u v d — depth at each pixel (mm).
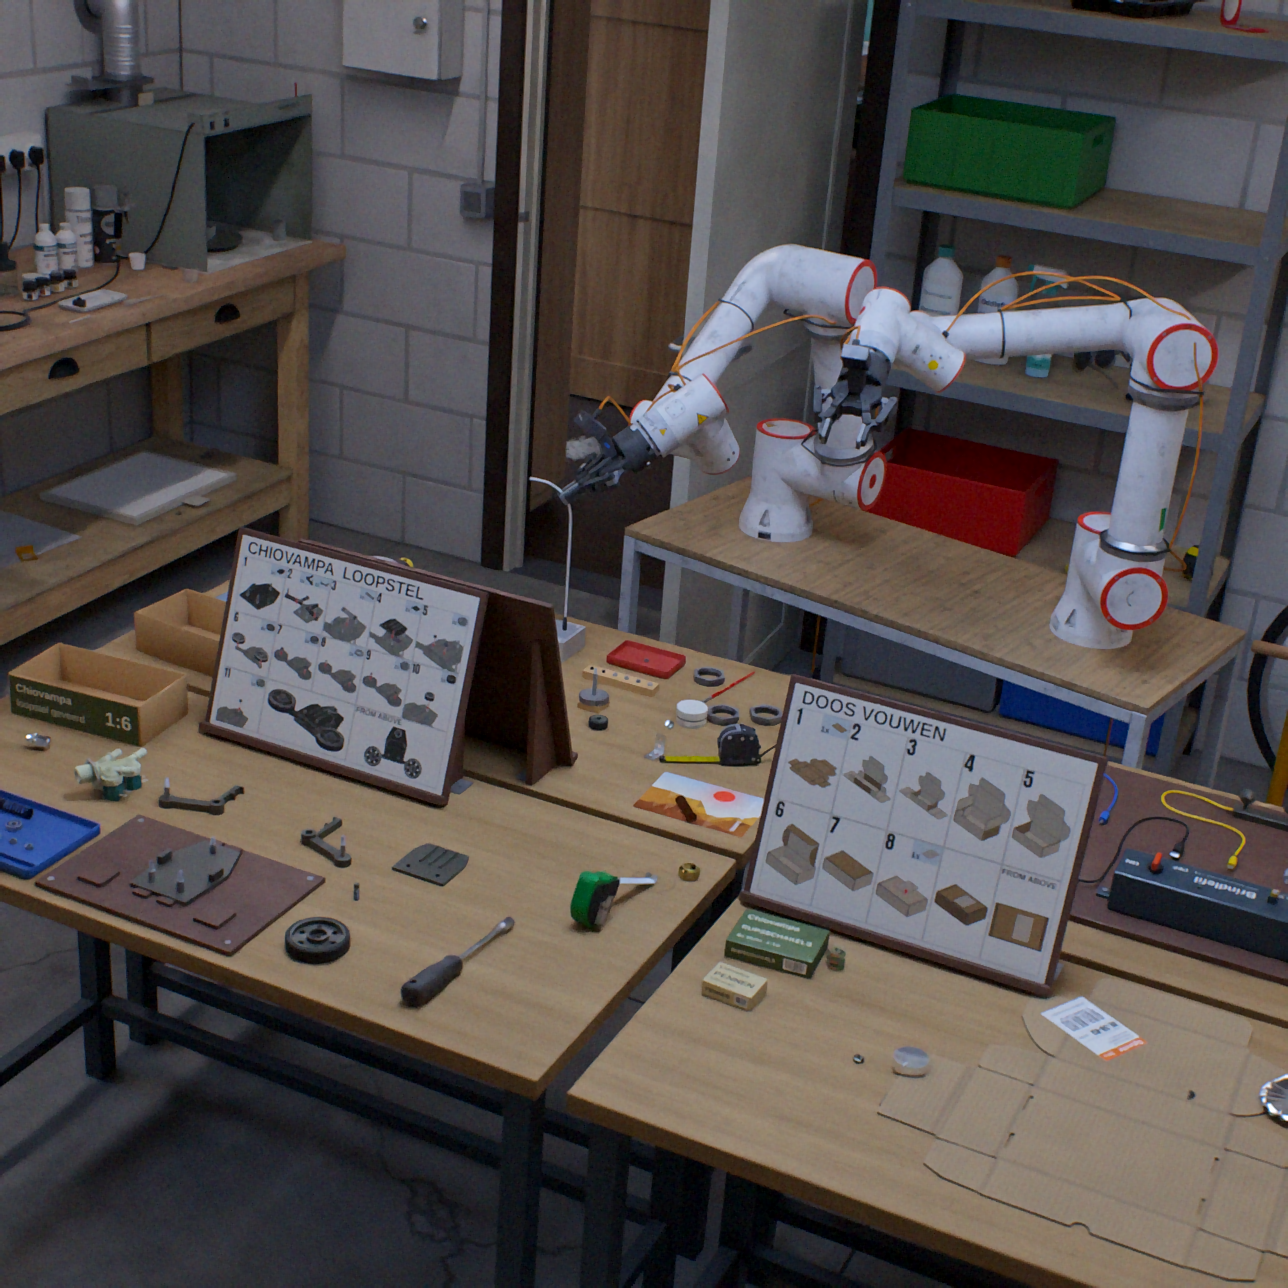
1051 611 3653
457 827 2845
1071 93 4599
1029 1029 2487
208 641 3205
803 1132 2272
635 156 6919
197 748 3004
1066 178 4323
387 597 2912
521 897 2687
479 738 3093
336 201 5592
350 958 2525
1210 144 4502
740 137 4163
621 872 2765
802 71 4426
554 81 5666
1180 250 4226
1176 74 4480
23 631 4814
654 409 3281
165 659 3271
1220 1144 2304
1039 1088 2377
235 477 5586
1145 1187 2223
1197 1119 2344
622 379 7248
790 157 4486
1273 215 4115
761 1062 2388
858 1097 2339
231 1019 3708
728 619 4854
